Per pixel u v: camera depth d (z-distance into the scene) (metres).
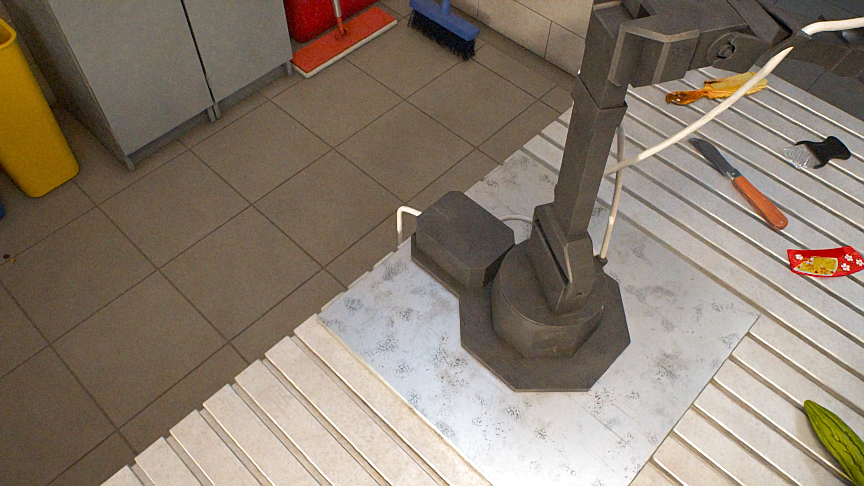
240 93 2.057
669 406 0.759
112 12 1.550
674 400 0.764
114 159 1.921
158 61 1.722
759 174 0.992
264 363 0.808
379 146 1.975
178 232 1.774
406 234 1.787
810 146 1.017
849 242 0.921
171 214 1.809
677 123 1.062
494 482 0.705
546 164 0.999
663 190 0.969
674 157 1.008
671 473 0.730
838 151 1.013
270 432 0.746
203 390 1.516
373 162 1.937
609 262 0.874
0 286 1.663
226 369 1.547
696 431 0.757
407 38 2.274
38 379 1.521
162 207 1.822
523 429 0.740
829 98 2.148
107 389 1.511
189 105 1.884
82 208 1.814
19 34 1.852
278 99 2.083
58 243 1.744
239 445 0.737
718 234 0.924
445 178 1.907
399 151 1.965
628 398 0.764
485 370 0.780
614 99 0.510
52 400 1.493
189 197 1.845
